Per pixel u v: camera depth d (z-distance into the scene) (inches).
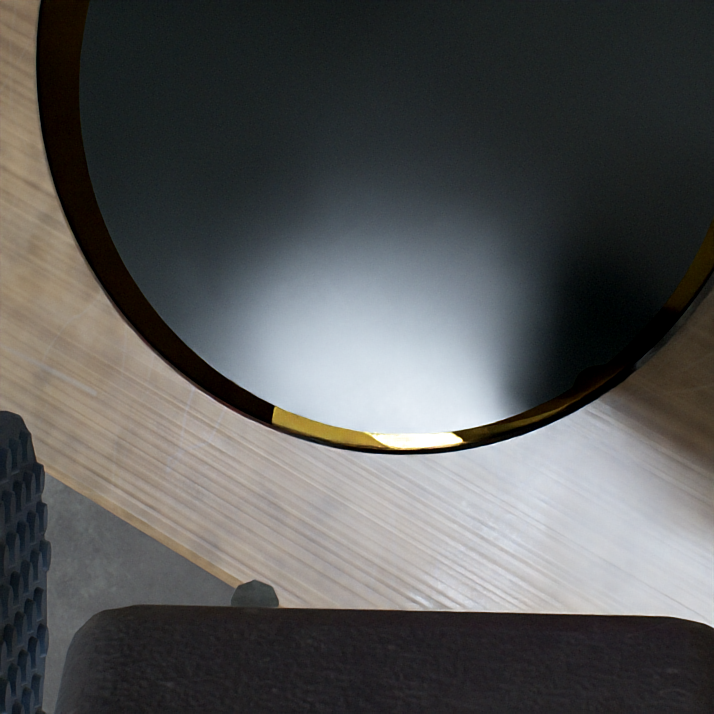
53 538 52.34
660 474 10.63
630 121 9.76
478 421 10.19
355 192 10.27
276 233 10.43
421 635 3.68
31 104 11.60
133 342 11.56
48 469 11.86
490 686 3.57
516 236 10.01
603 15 9.75
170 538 11.63
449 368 10.21
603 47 9.76
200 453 11.50
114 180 10.70
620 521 10.73
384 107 10.16
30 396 11.82
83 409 11.72
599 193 9.85
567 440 10.78
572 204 9.90
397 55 10.11
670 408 10.58
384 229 10.24
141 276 10.71
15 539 6.41
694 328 10.49
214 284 10.58
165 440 11.56
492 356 10.12
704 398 10.51
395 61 10.12
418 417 10.29
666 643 3.68
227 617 3.73
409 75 10.10
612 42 9.75
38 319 11.75
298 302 10.44
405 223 10.20
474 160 10.04
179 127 10.54
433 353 10.22
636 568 10.73
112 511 11.76
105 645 3.66
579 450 10.76
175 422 11.53
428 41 10.05
